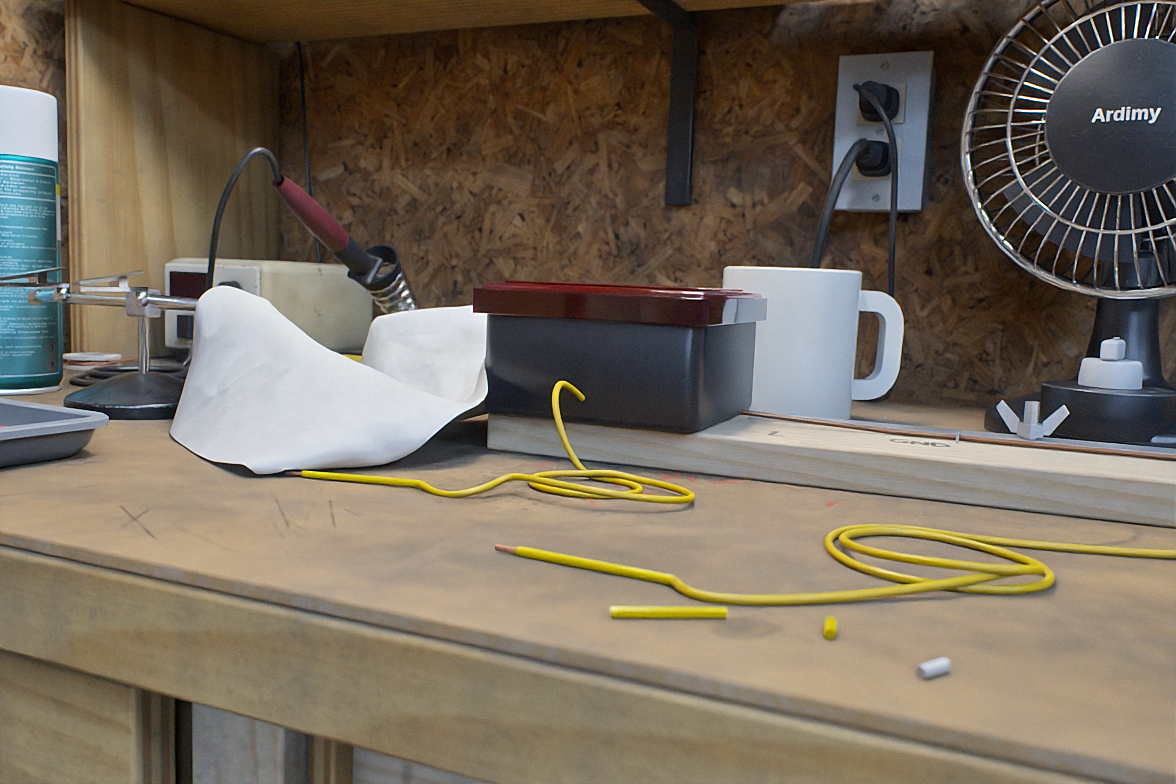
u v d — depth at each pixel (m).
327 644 0.263
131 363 0.852
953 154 0.766
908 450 0.428
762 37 0.818
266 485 0.399
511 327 0.477
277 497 0.379
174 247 0.913
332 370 0.464
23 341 0.624
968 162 0.609
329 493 0.389
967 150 0.596
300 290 0.845
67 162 0.864
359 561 0.300
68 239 0.871
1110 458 0.428
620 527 0.353
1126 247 0.580
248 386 0.475
